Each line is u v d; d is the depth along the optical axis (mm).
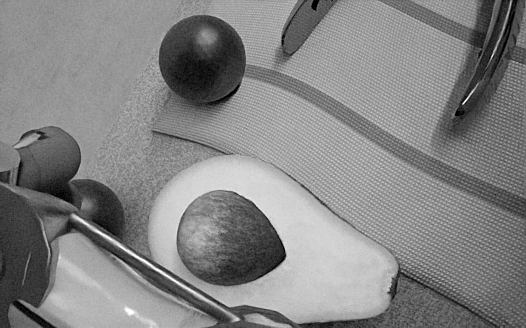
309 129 244
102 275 59
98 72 441
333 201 227
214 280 201
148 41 467
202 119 277
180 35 244
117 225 262
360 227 217
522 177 191
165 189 222
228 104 272
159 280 64
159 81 304
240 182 208
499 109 204
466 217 197
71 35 408
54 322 55
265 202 203
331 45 253
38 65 397
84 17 411
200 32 242
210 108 277
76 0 400
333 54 251
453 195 202
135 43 458
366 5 250
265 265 196
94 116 455
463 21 223
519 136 197
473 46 217
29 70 393
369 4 250
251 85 269
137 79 317
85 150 461
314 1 249
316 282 191
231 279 198
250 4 287
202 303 63
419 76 225
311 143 241
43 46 394
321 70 251
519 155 194
